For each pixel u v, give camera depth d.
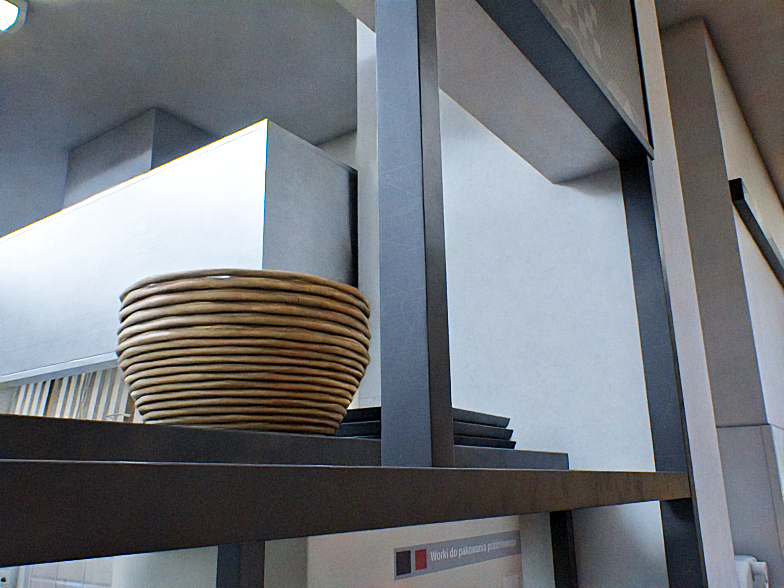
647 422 0.905
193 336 0.574
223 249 1.139
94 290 1.353
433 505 0.374
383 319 0.424
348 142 2.306
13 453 0.347
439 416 0.396
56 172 2.558
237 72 1.963
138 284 0.613
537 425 0.995
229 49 1.859
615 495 0.614
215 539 0.253
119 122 2.218
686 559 0.822
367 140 1.320
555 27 0.693
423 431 0.389
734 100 2.085
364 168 1.309
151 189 1.308
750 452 1.485
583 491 0.554
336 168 1.280
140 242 1.292
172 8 1.697
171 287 0.589
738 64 1.968
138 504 0.230
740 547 1.459
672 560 0.830
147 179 1.323
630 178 0.963
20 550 0.197
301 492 0.293
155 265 1.247
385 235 0.437
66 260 1.445
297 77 1.992
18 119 2.189
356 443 0.572
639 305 0.919
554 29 0.690
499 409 1.036
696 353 0.998
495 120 0.871
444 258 0.433
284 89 2.051
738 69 1.992
